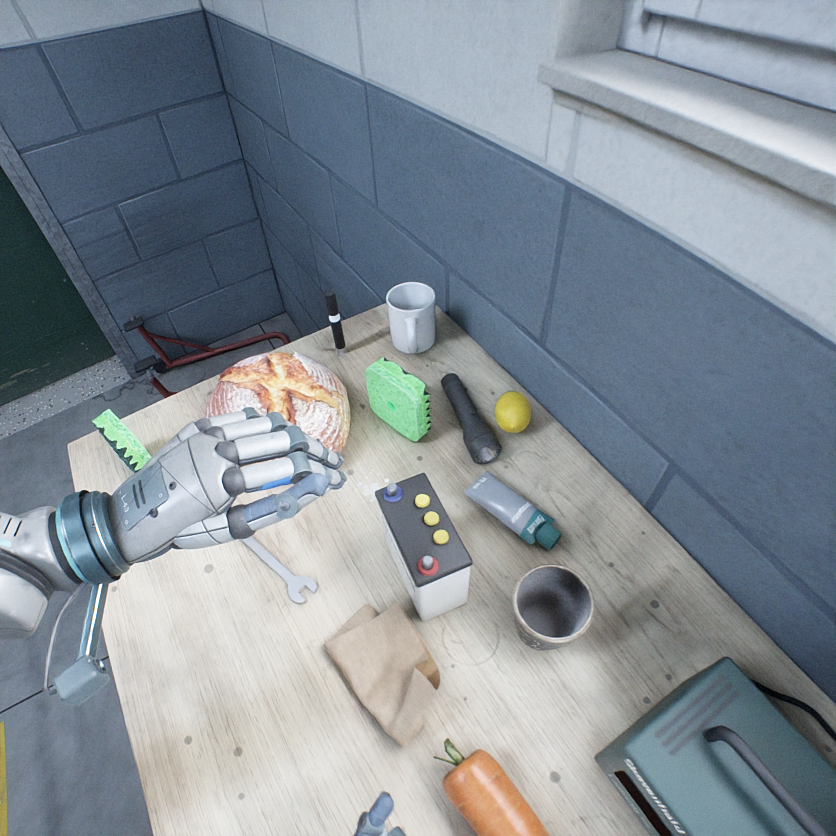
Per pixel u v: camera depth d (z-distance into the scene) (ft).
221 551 2.196
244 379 2.362
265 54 3.816
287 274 6.676
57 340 6.845
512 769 1.623
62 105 4.669
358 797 1.588
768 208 1.209
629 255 1.706
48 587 1.016
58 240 5.444
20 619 0.918
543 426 2.549
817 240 1.139
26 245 5.844
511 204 2.133
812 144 1.079
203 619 2.003
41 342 6.728
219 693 1.817
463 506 2.290
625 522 2.194
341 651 1.849
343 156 3.415
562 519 2.223
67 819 3.844
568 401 2.432
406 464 2.446
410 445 2.515
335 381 2.506
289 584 2.070
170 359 7.074
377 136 2.866
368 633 1.911
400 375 2.327
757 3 1.181
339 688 1.823
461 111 2.115
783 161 1.058
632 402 2.033
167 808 1.571
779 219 1.197
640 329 1.819
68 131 4.836
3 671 4.624
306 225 4.936
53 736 4.247
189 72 5.071
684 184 1.389
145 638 1.953
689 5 1.313
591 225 1.796
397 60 2.329
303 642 1.937
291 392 2.275
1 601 0.886
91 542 0.978
